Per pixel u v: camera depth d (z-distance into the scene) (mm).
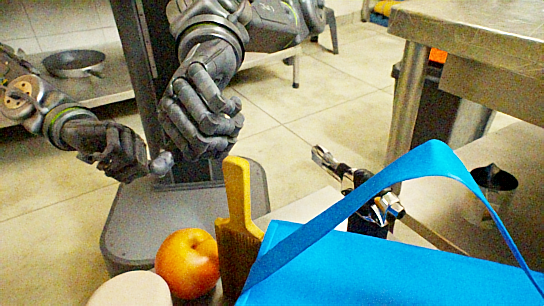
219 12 406
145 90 1071
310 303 305
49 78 1945
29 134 2006
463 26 540
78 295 1261
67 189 1665
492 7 585
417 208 763
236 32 396
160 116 344
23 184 1699
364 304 303
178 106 329
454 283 317
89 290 1273
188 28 392
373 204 447
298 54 2274
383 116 2095
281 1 614
